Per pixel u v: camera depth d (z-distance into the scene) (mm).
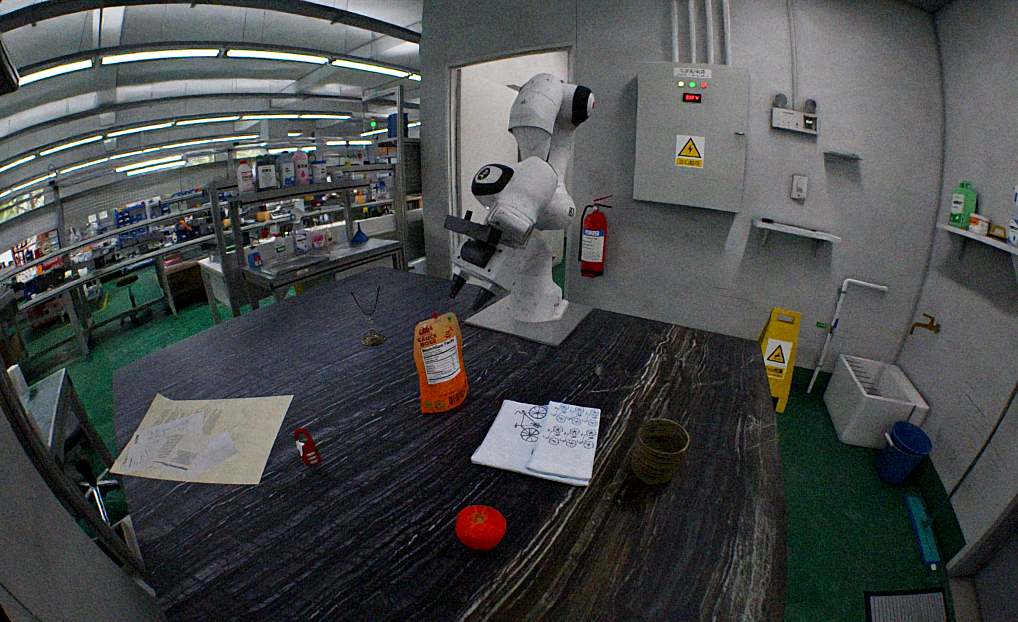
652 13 1515
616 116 1864
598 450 564
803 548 844
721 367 806
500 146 3057
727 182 1561
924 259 1188
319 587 294
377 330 988
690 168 1629
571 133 934
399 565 349
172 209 3996
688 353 879
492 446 558
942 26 545
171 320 2566
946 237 990
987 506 358
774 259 1706
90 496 551
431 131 2492
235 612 217
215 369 715
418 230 3107
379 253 1787
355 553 354
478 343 930
